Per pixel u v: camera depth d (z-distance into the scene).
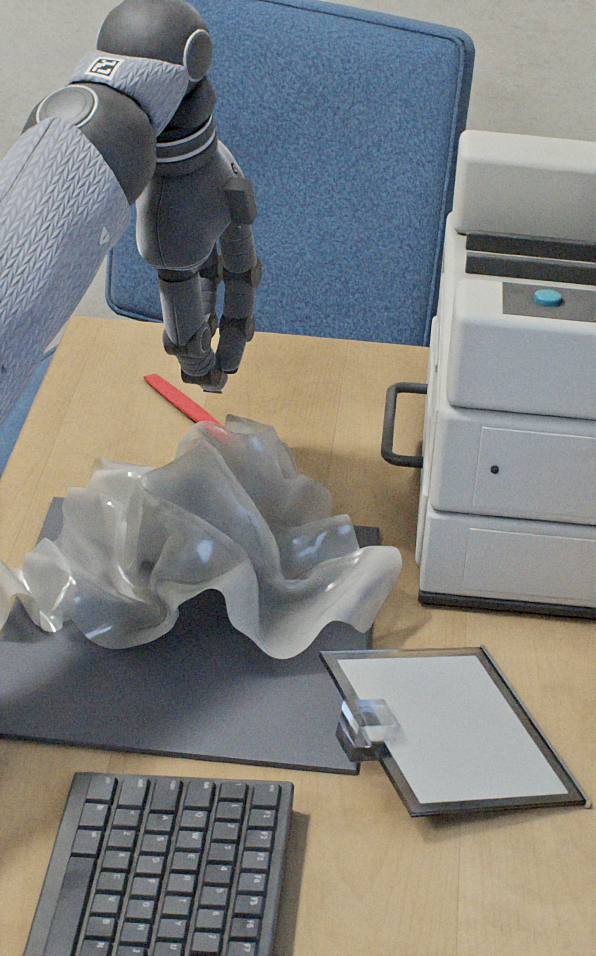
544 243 1.533
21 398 2.212
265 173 2.220
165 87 1.266
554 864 1.161
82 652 1.315
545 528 1.350
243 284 1.462
